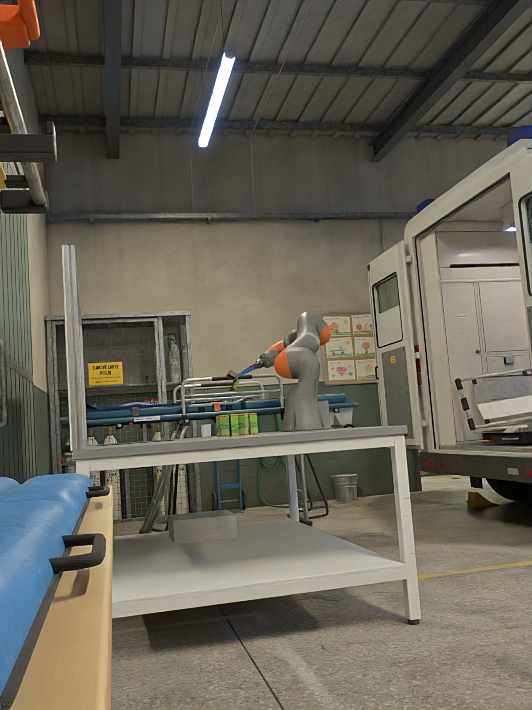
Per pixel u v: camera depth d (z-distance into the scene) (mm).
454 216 5719
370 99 7059
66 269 2580
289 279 7573
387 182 7947
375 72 6366
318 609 3079
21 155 1006
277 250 7582
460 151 8188
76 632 336
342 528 5354
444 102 7248
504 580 3357
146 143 7416
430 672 2228
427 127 7711
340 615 2958
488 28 5523
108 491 928
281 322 7499
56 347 6936
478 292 5832
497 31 5402
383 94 6970
